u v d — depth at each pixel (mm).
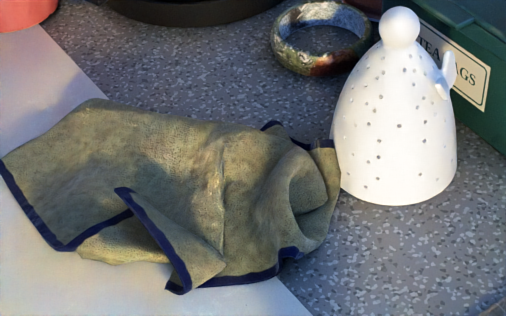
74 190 491
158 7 632
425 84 459
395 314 435
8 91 593
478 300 438
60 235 463
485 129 519
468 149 522
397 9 446
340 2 618
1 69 613
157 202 487
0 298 456
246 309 440
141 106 575
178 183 498
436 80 465
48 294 456
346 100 479
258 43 621
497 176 503
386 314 435
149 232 446
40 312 447
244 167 501
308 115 557
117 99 583
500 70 483
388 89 457
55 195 497
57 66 611
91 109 546
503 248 462
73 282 461
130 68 609
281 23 608
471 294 441
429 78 460
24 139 553
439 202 491
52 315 445
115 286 457
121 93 587
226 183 496
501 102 494
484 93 504
